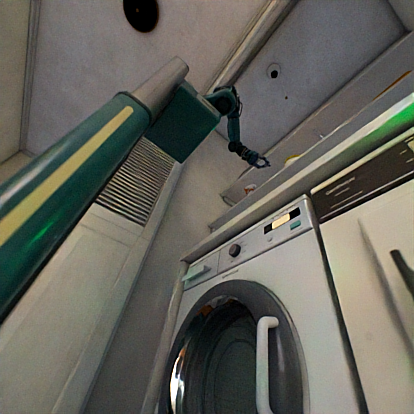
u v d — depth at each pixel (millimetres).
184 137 936
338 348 355
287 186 631
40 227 290
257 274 599
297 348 416
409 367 281
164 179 1468
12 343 634
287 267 527
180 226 1414
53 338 686
